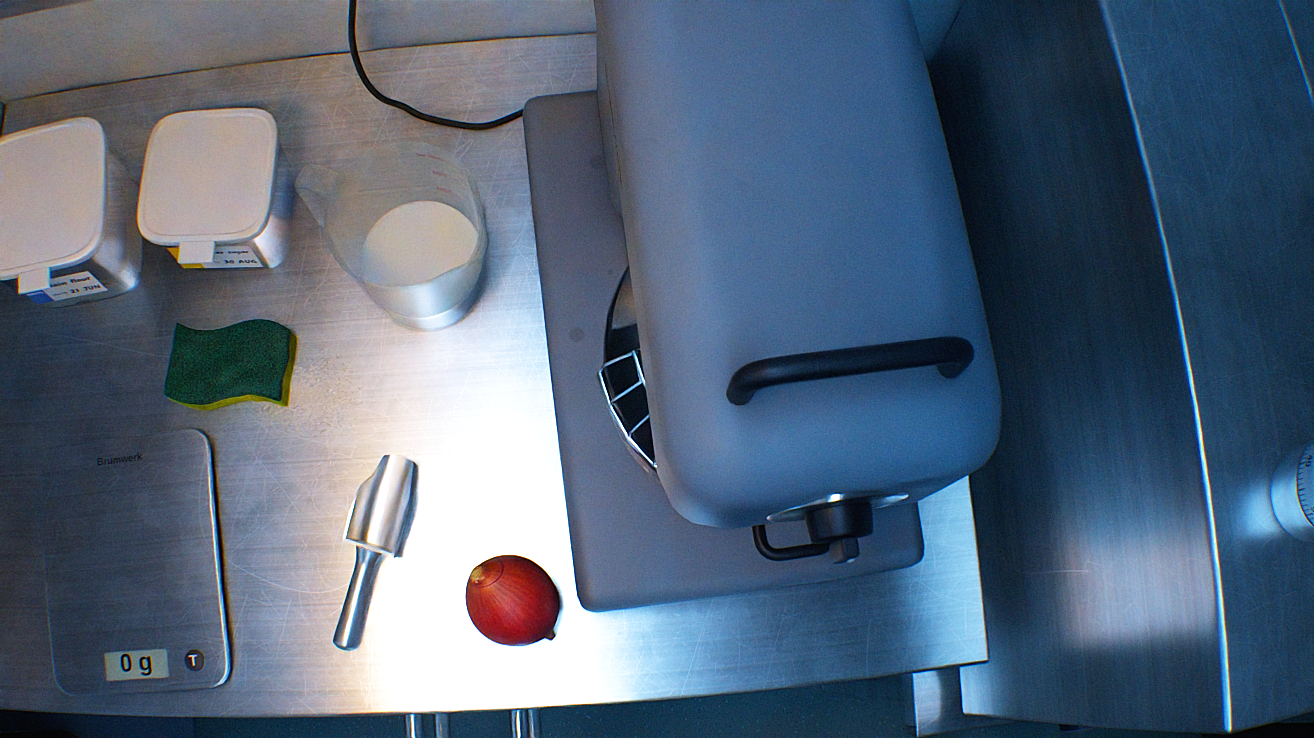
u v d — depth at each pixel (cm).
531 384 96.3
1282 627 60.8
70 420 94.2
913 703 117.9
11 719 169.5
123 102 102.2
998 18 90.9
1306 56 71.4
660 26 56.8
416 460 94.4
